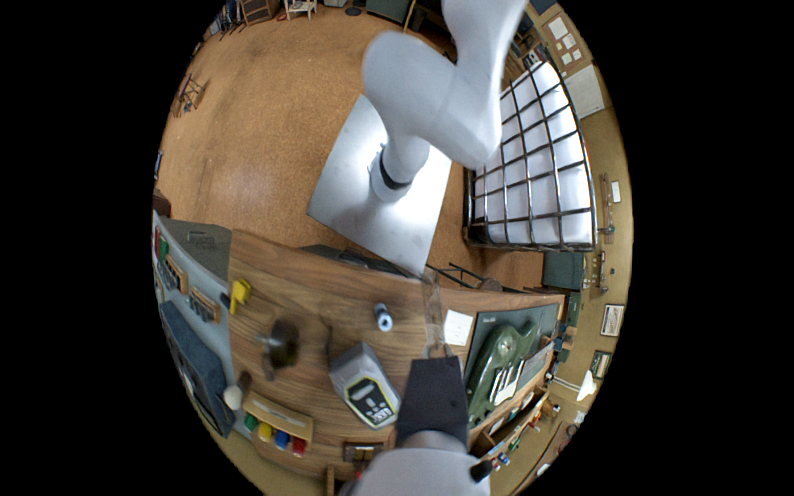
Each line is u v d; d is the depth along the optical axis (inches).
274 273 9.60
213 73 25.23
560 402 13.90
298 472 7.21
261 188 37.65
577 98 38.33
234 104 33.07
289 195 40.43
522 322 17.33
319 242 42.57
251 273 8.98
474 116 6.34
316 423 9.36
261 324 8.94
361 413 8.97
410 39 5.31
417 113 6.89
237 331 8.04
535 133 27.02
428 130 7.53
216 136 30.63
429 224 22.00
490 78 5.06
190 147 24.05
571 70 28.12
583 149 13.34
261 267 9.29
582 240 17.85
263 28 34.40
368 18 50.83
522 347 14.94
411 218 21.23
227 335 8.55
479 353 14.08
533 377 20.65
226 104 31.49
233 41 27.61
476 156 7.81
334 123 45.18
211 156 30.12
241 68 32.67
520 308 17.55
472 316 14.51
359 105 19.85
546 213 24.73
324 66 44.50
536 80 23.21
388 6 45.14
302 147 41.97
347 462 9.10
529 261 73.39
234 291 7.78
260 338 8.24
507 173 37.57
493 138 6.98
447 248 54.76
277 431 6.30
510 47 38.48
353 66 47.77
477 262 59.00
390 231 20.29
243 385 6.53
